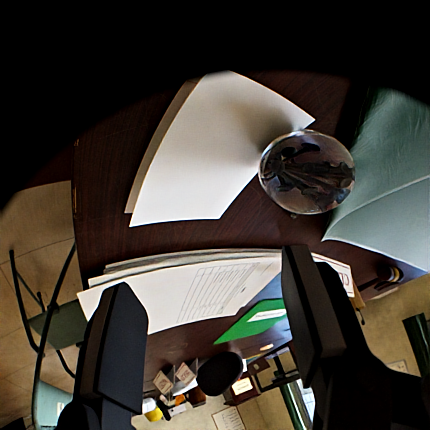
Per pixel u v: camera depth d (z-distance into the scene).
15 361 0.992
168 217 0.153
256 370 2.487
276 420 5.478
